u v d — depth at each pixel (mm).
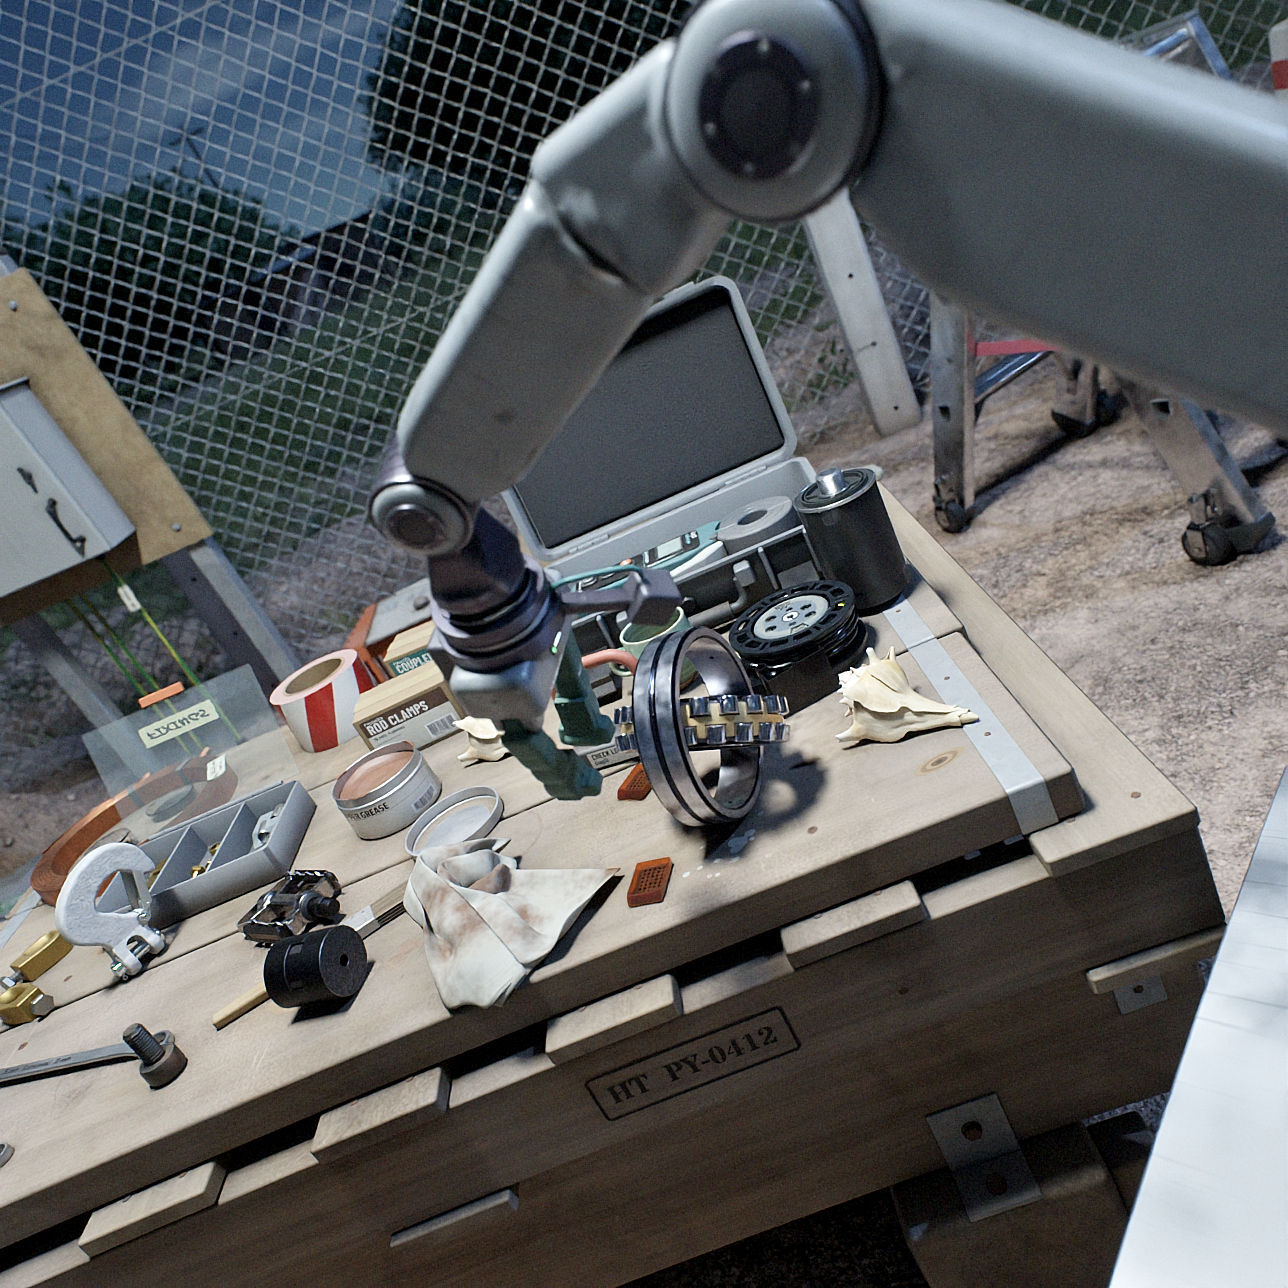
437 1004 773
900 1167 890
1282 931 663
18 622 2545
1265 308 308
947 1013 759
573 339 411
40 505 2267
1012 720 772
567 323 406
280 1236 804
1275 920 671
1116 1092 868
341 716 1272
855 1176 891
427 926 790
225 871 1037
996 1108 865
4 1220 805
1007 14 315
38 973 1085
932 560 1131
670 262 371
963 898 725
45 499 2262
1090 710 810
